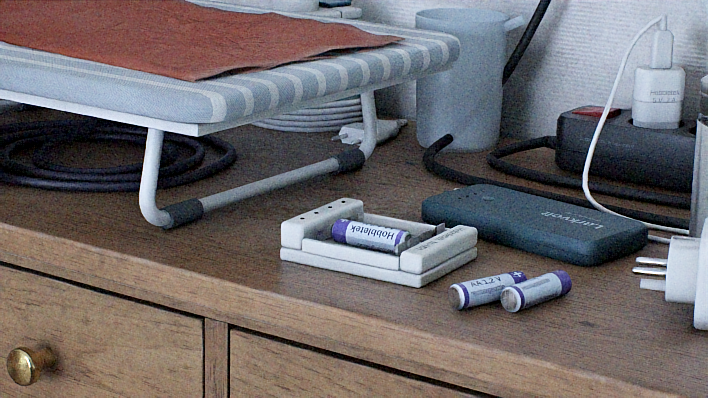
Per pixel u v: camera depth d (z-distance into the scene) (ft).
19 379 3.549
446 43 3.824
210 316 3.312
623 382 2.694
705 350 2.840
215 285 3.162
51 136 4.160
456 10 4.425
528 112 4.361
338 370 3.149
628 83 4.177
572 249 3.281
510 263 3.294
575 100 4.273
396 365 3.067
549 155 4.172
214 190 3.773
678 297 2.950
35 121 4.306
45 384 3.637
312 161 4.055
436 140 4.301
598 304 3.063
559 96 4.298
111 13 3.962
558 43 4.268
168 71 3.343
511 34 4.343
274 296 3.084
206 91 3.213
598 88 4.228
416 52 3.720
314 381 3.189
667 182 3.854
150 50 3.541
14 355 3.544
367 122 4.006
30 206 3.609
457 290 3.002
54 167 3.868
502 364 2.819
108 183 3.728
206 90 3.222
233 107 3.213
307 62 3.527
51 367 3.614
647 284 2.997
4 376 3.711
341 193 3.774
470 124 4.196
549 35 4.279
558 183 3.870
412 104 4.567
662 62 3.888
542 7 4.149
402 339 2.931
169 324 3.382
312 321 3.041
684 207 3.706
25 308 3.625
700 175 3.236
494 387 2.950
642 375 2.720
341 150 4.171
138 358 3.453
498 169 3.999
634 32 4.139
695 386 2.678
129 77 3.328
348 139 4.235
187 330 3.356
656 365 2.766
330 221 3.322
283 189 3.796
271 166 3.998
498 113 4.414
